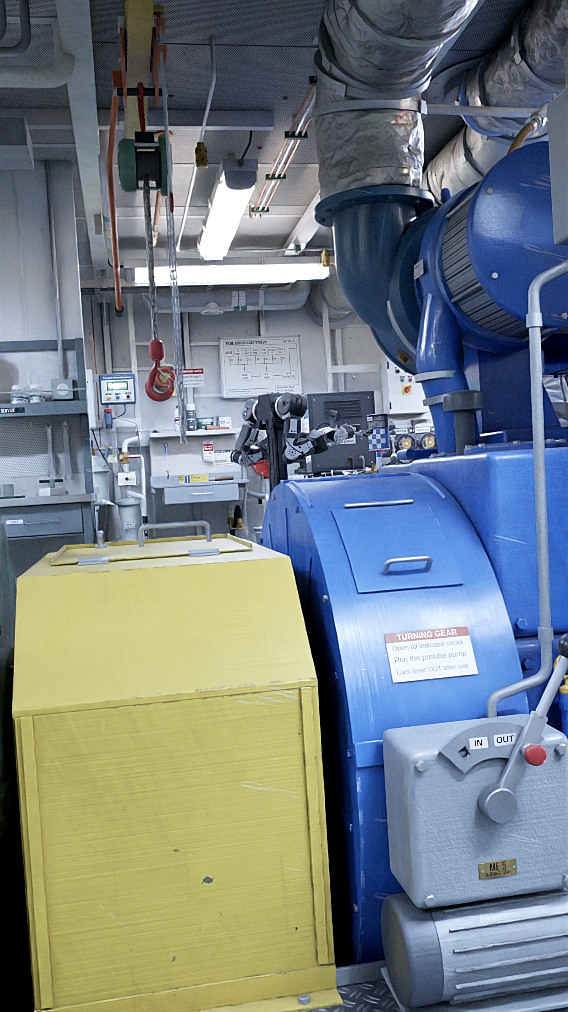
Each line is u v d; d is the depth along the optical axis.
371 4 2.087
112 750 1.440
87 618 1.542
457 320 2.249
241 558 1.702
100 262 5.223
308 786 1.490
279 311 6.590
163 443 6.188
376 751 1.488
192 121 3.453
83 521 3.504
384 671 1.534
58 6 2.464
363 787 1.485
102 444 6.386
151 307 2.558
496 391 2.414
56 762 1.425
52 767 1.424
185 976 1.468
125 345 6.371
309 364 6.637
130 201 4.489
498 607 1.616
